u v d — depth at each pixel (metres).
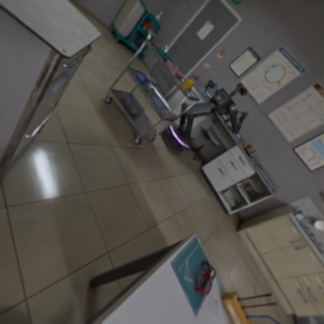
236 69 3.359
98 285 0.940
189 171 2.879
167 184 2.161
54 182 1.154
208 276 0.572
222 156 2.942
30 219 0.948
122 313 0.340
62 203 1.117
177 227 1.836
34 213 0.977
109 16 3.800
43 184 1.097
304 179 2.827
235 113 2.363
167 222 1.764
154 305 0.396
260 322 1.980
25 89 0.562
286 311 2.582
